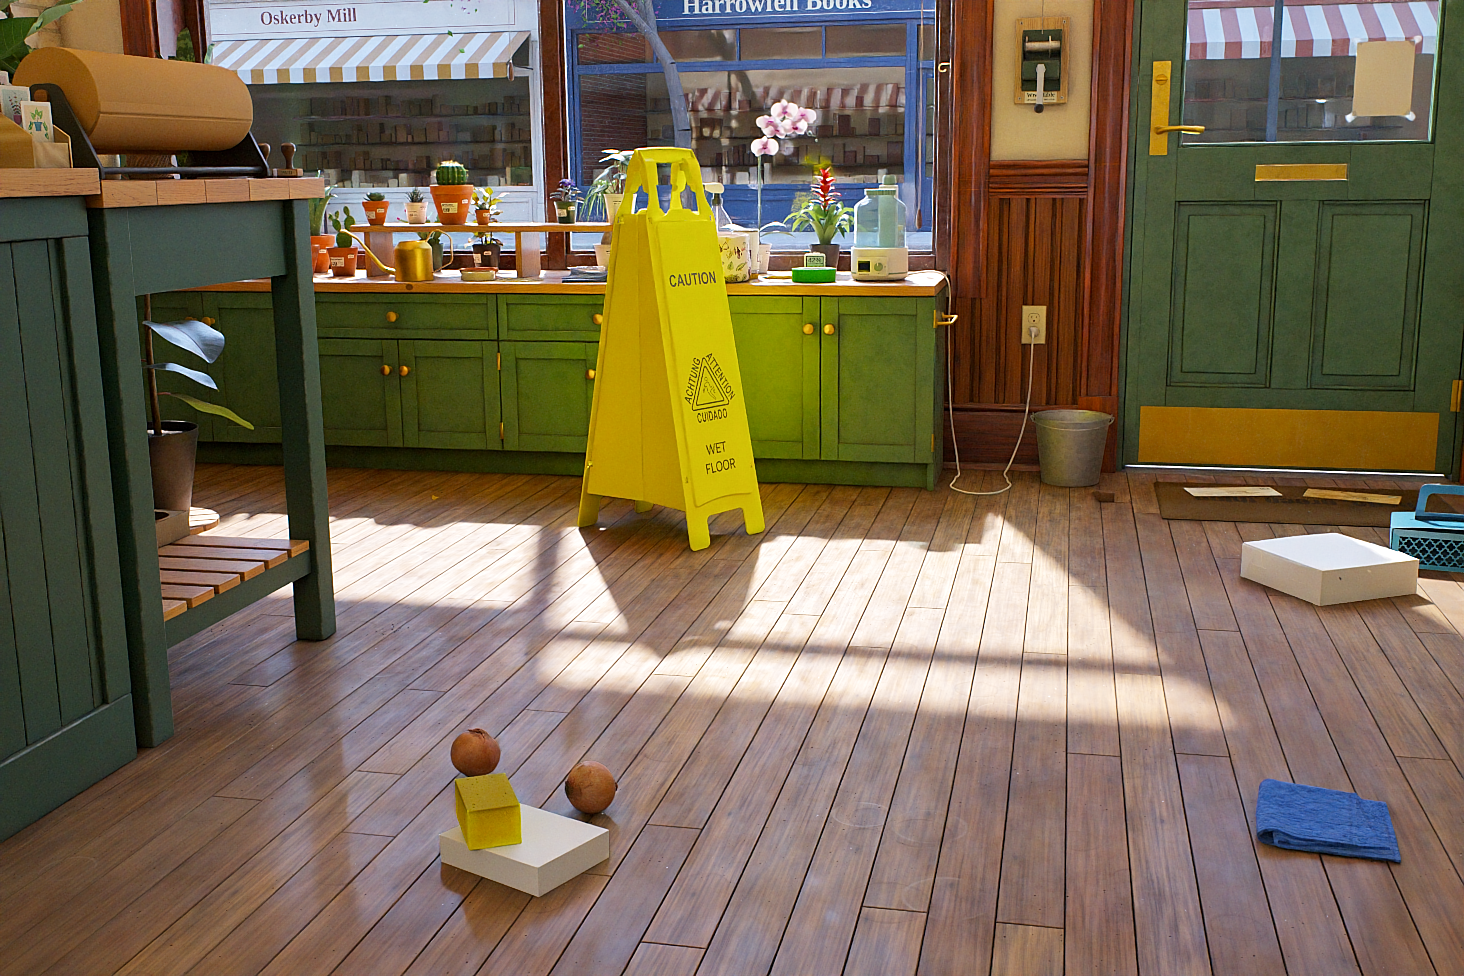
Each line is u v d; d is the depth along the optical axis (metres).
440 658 2.883
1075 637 2.965
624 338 3.742
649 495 3.776
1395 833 2.086
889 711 2.575
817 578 3.412
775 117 4.651
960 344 4.565
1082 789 2.246
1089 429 4.274
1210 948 1.788
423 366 4.571
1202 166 4.328
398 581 3.428
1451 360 4.286
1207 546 3.654
